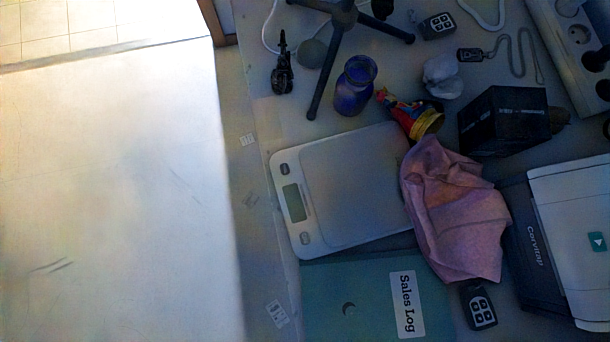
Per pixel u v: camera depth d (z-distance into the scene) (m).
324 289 0.470
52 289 1.169
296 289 0.480
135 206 1.239
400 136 0.507
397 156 0.500
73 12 1.423
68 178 1.259
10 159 1.273
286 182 0.495
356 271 0.476
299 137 0.533
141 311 1.157
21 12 1.419
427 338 0.457
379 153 0.501
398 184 0.490
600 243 0.364
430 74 0.517
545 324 0.474
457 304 0.479
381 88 0.554
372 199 0.485
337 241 0.470
